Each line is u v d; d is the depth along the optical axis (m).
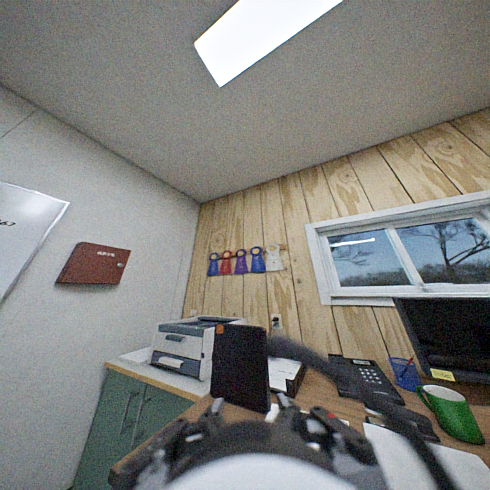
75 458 0.772
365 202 1.120
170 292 1.408
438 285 0.874
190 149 1.285
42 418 0.724
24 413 0.691
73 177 1.035
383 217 1.028
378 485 0.078
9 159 0.830
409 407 0.492
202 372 0.705
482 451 0.357
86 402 0.845
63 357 0.818
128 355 0.961
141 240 1.306
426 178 1.008
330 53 0.775
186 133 1.155
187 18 0.670
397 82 0.887
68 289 0.892
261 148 1.285
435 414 0.426
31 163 0.893
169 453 0.100
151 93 0.920
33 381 0.728
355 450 0.087
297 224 1.295
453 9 0.657
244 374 0.535
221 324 0.649
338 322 0.908
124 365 0.861
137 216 1.327
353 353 0.826
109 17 0.664
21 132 0.890
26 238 0.804
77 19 0.668
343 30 0.707
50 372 0.773
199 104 0.977
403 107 1.010
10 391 0.676
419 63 0.814
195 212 1.948
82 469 0.727
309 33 0.713
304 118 1.066
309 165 1.467
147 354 0.972
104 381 0.922
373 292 0.957
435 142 1.074
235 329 0.613
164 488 0.074
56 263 0.878
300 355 0.054
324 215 1.220
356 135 1.188
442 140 1.059
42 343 0.775
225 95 0.934
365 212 1.092
